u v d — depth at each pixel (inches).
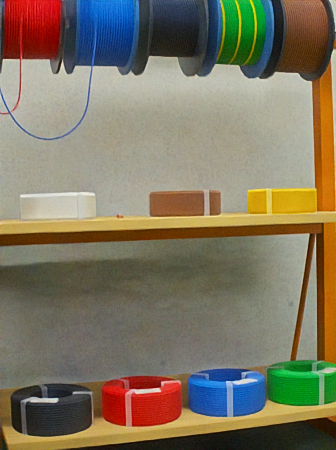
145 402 56.86
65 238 61.51
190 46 61.66
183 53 62.32
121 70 62.71
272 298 79.90
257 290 79.36
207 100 77.16
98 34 57.78
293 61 64.08
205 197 58.07
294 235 80.49
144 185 75.39
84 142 73.46
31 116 71.84
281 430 70.38
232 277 78.47
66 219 54.93
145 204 75.47
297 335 75.37
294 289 80.66
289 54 63.34
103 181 74.13
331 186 68.48
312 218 59.66
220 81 77.53
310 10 63.17
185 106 76.47
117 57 59.77
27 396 56.53
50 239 61.14
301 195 60.50
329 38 63.37
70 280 73.40
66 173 73.01
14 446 53.03
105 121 74.03
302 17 62.70
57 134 72.65
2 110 70.99
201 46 60.56
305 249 80.93
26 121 71.71
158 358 76.28
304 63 64.57
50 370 73.00
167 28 60.16
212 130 77.40
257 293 79.37
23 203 55.91
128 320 75.25
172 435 56.61
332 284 68.77
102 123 73.95
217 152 77.62
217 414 58.96
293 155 80.23
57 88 72.52
